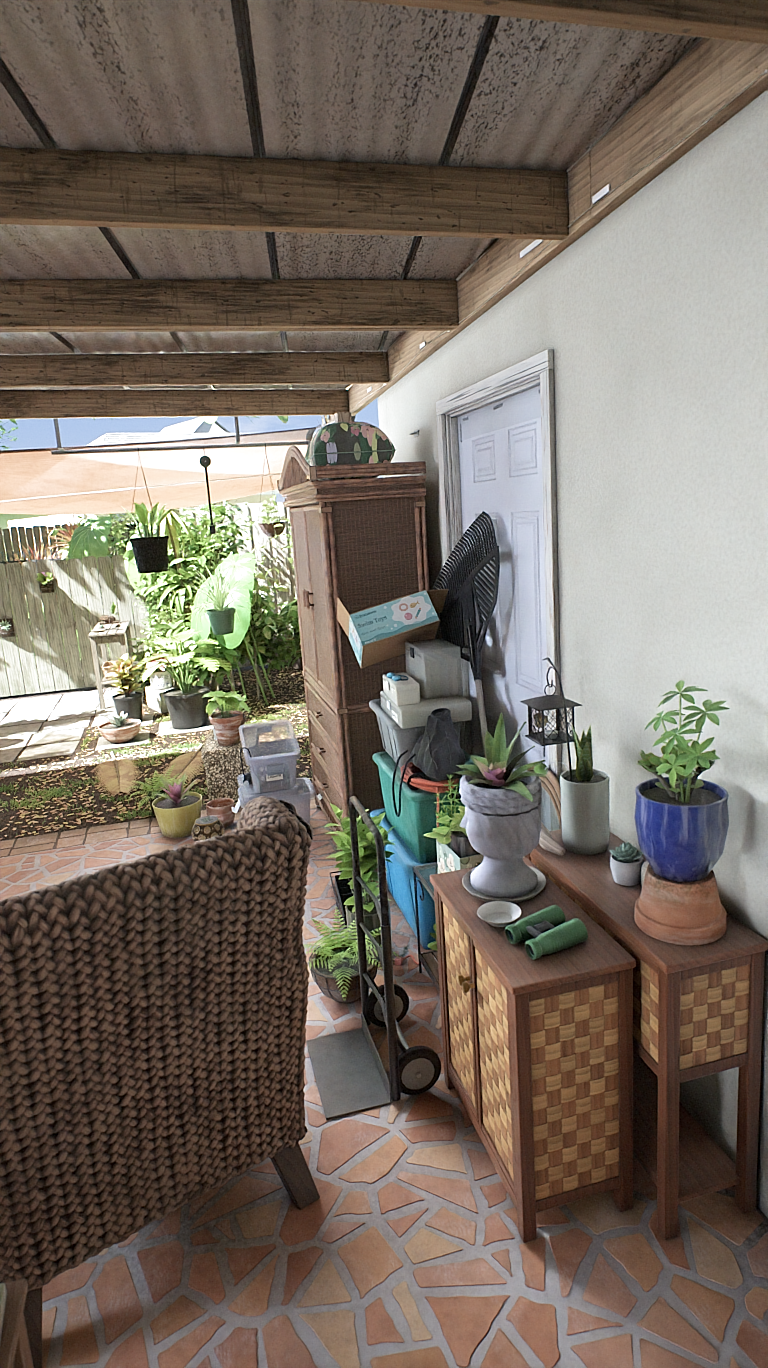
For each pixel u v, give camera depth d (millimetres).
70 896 1391
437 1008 2702
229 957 1650
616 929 1866
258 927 1670
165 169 1849
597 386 2155
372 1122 2214
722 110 1536
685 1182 1855
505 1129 1877
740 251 1585
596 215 2008
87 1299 1755
